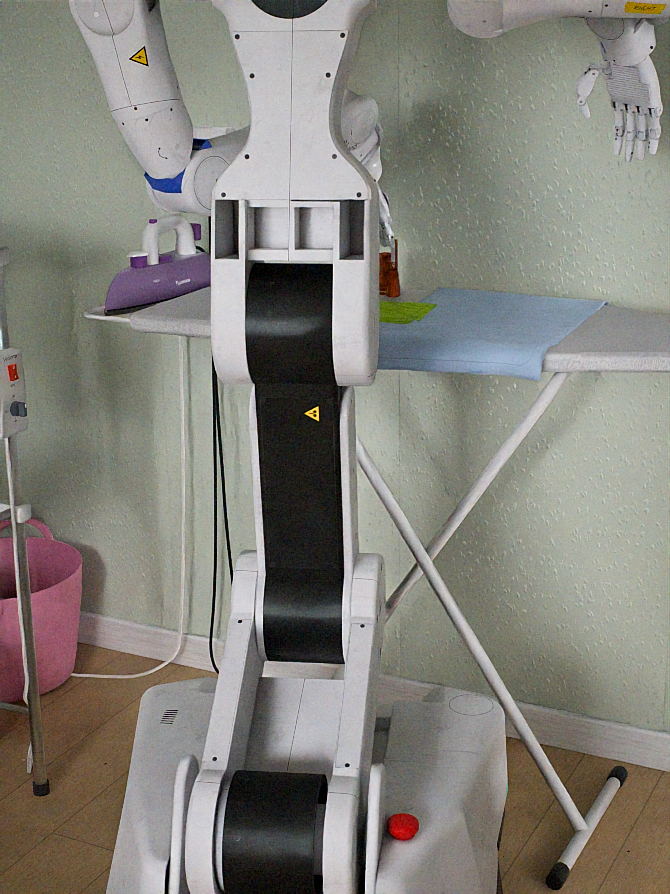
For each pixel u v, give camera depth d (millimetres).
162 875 1731
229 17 1739
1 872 2384
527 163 2471
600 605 2639
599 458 2561
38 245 2994
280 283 1784
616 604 2624
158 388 2956
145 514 3063
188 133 1862
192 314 2368
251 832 1698
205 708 2117
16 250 3023
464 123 2502
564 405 2563
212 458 2943
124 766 2707
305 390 1839
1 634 2879
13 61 2895
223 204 1818
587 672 2689
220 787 1744
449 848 1817
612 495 2569
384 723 2202
